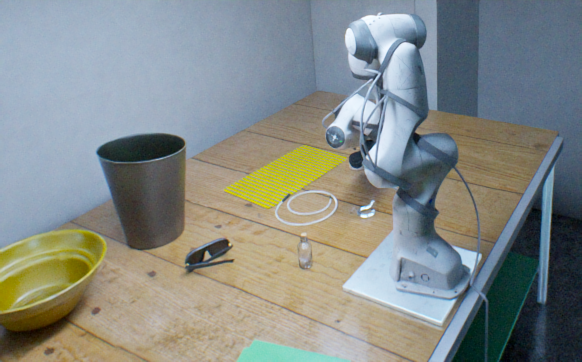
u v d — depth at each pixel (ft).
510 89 10.679
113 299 4.664
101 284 4.852
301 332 4.258
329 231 5.543
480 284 4.750
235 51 8.200
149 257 5.206
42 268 4.797
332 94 9.424
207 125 7.852
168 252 5.273
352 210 5.906
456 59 9.690
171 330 4.310
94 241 4.830
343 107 5.561
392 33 4.503
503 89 10.747
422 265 4.563
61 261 4.843
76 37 5.981
